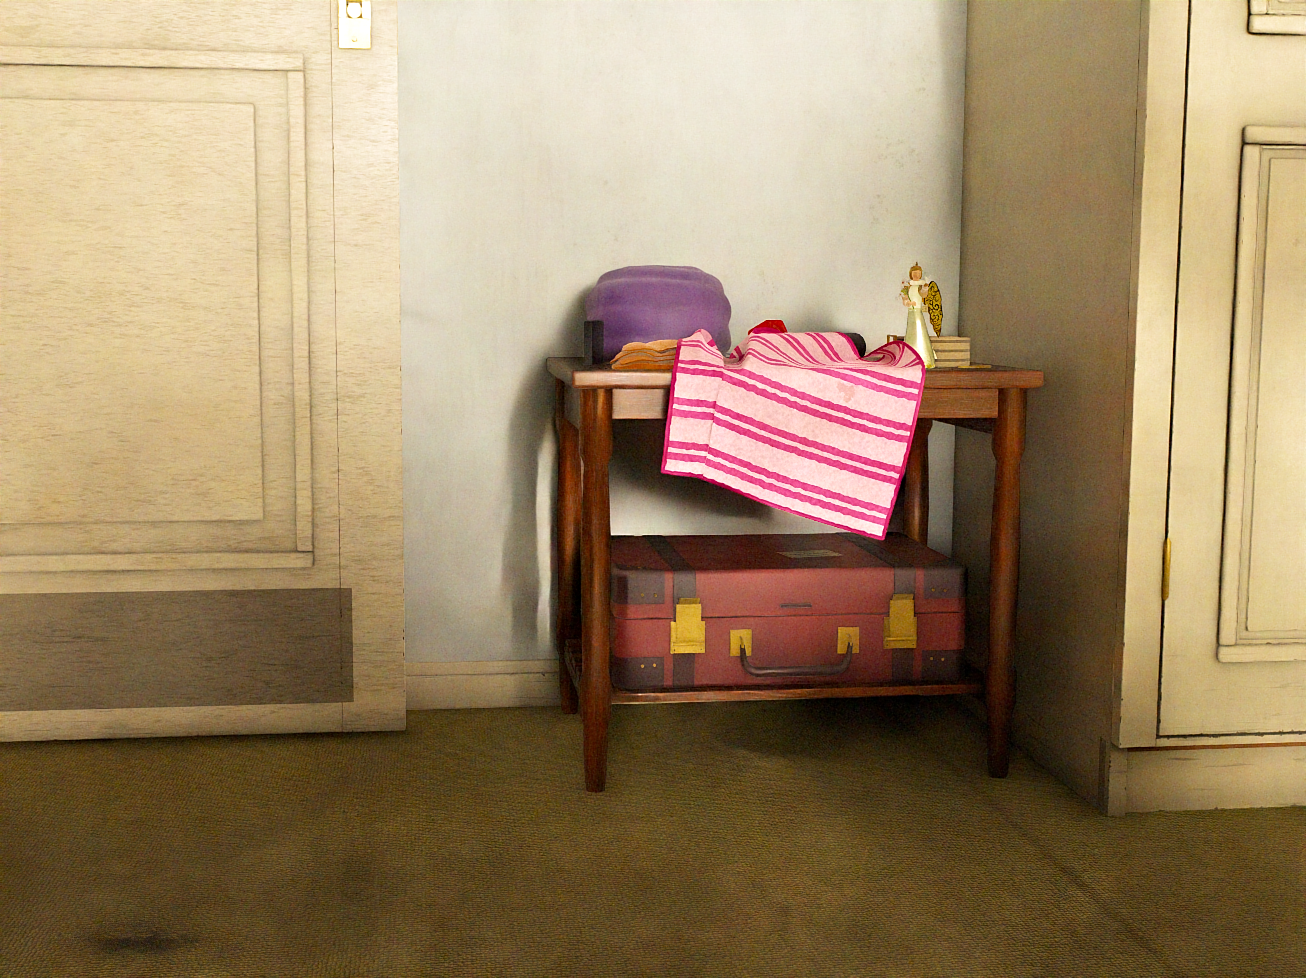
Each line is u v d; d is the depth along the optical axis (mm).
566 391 2241
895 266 2386
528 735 2225
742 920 1566
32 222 2068
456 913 1579
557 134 2298
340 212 2125
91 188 2073
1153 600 1838
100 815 1871
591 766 1964
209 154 2087
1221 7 1766
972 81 2332
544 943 1507
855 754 2141
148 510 2130
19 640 2135
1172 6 1759
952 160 2379
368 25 2098
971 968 1456
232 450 2136
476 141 2284
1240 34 1773
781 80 2331
